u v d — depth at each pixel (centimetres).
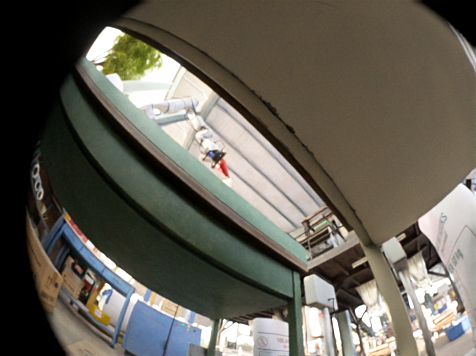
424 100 13.6
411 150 19.6
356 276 358.8
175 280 46.8
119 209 26.9
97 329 63.7
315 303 74.1
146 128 33.4
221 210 45.3
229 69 13.8
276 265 57.4
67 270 47.8
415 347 13.6
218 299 54.1
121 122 24.9
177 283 48.2
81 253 74.6
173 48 10.1
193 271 41.4
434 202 25.9
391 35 7.7
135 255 39.2
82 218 29.1
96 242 38.0
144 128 32.7
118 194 24.8
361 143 20.0
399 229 31.0
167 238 32.6
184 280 45.9
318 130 19.3
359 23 7.9
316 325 217.0
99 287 107.3
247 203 58.6
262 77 14.8
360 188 24.7
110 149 23.2
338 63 13.1
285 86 15.6
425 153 19.5
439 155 19.1
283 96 16.5
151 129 35.2
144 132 32.2
